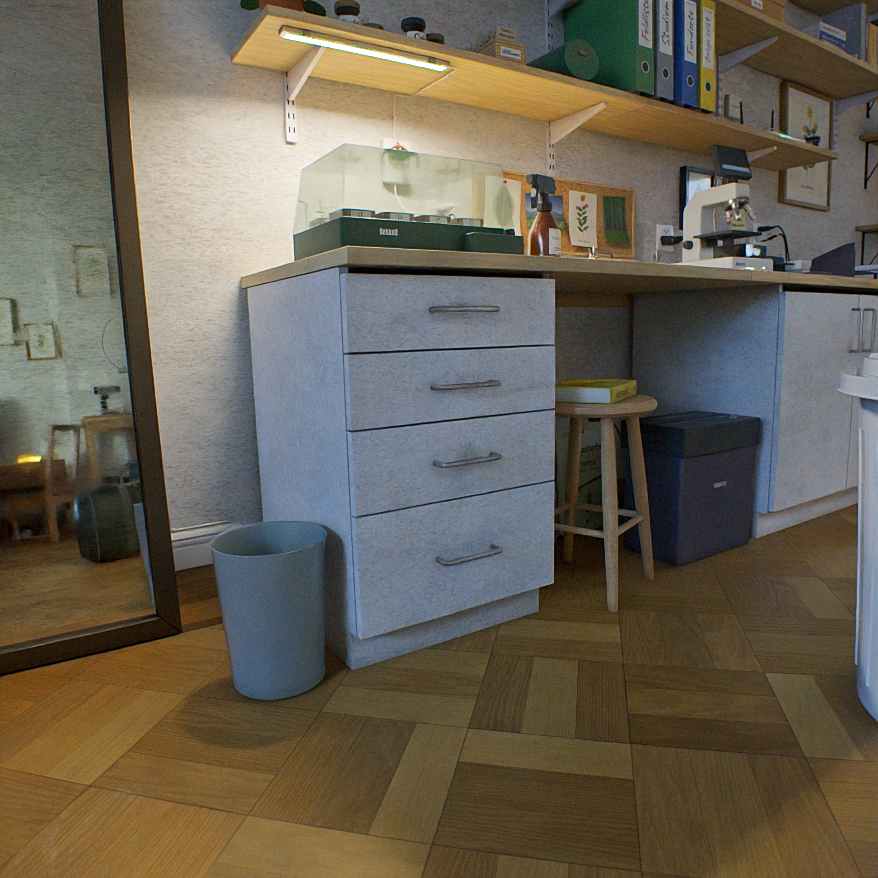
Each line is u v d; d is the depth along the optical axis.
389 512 1.169
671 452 1.673
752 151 2.280
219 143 1.468
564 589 1.584
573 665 1.223
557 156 1.997
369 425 1.125
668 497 1.706
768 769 0.907
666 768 0.922
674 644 1.290
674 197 2.305
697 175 2.326
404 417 1.160
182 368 1.489
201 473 1.542
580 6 1.864
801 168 2.682
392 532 1.176
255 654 1.103
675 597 1.516
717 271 1.542
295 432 1.336
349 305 1.078
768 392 1.830
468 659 1.257
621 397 1.480
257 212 1.535
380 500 1.155
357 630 1.181
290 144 1.556
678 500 1.680
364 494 1.136
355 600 1.174
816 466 1.959
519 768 0.935
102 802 0.869
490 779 0.913
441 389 1.160
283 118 1.538
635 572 1.679
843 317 1.943
